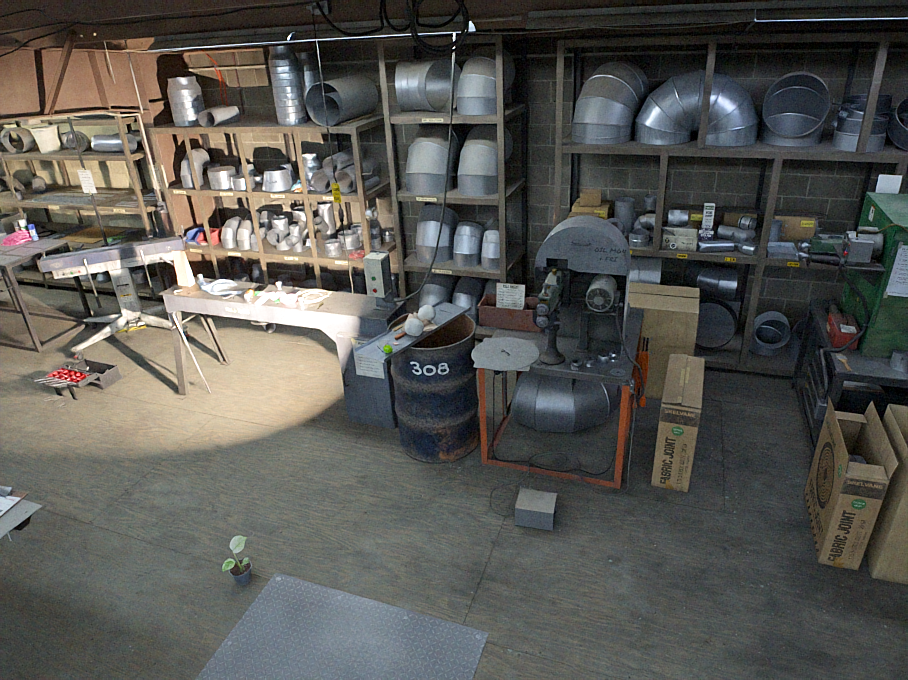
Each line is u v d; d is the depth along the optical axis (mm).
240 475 4102
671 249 4680
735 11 2991
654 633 2898
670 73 4828
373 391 4380
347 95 5120
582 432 4341
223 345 5823
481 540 3488
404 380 3904
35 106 4863
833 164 4712
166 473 4154
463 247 5335
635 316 4145
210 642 2969
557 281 3213
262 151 6430
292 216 6662
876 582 3068
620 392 4282
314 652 2896
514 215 5797
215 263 6267
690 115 4314
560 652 2839
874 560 3078
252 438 4470
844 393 3607
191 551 3510
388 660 2842
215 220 6994
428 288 5752
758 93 4679
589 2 3276
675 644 2839
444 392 3878
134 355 5730
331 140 6102
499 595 3145
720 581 3142
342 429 4518
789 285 5222
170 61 6110
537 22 3294
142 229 7364
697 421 3506
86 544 3589
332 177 5493
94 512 3834
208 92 6338
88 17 3191
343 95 5066
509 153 5260
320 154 6212
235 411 4800
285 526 3660
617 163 5272
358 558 3413
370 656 2865
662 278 5578
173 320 4869
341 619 3055
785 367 4779
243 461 4235
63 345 5996
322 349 5652
